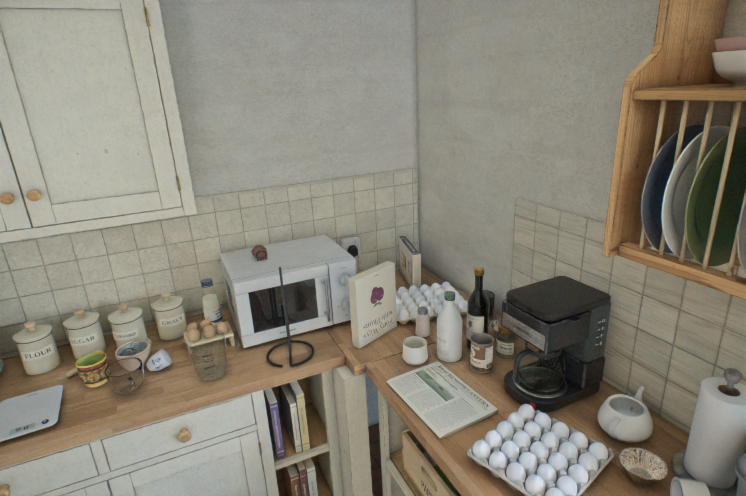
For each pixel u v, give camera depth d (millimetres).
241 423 1586
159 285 1894
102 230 1749
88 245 1743
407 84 2111
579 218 1409
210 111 1797
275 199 1996
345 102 2013
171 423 1478
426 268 2357
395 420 1694
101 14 1311
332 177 2086
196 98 1763
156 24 1366
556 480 1071
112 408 1422
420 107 2134
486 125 1736
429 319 1834
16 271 1670
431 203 2202
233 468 1634
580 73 1323
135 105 1409
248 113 1858
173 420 1478
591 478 1054
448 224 2100
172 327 1782
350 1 1900
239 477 1655
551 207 1516
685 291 1152
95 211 1438
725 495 1023
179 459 1527
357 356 1629
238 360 1640
